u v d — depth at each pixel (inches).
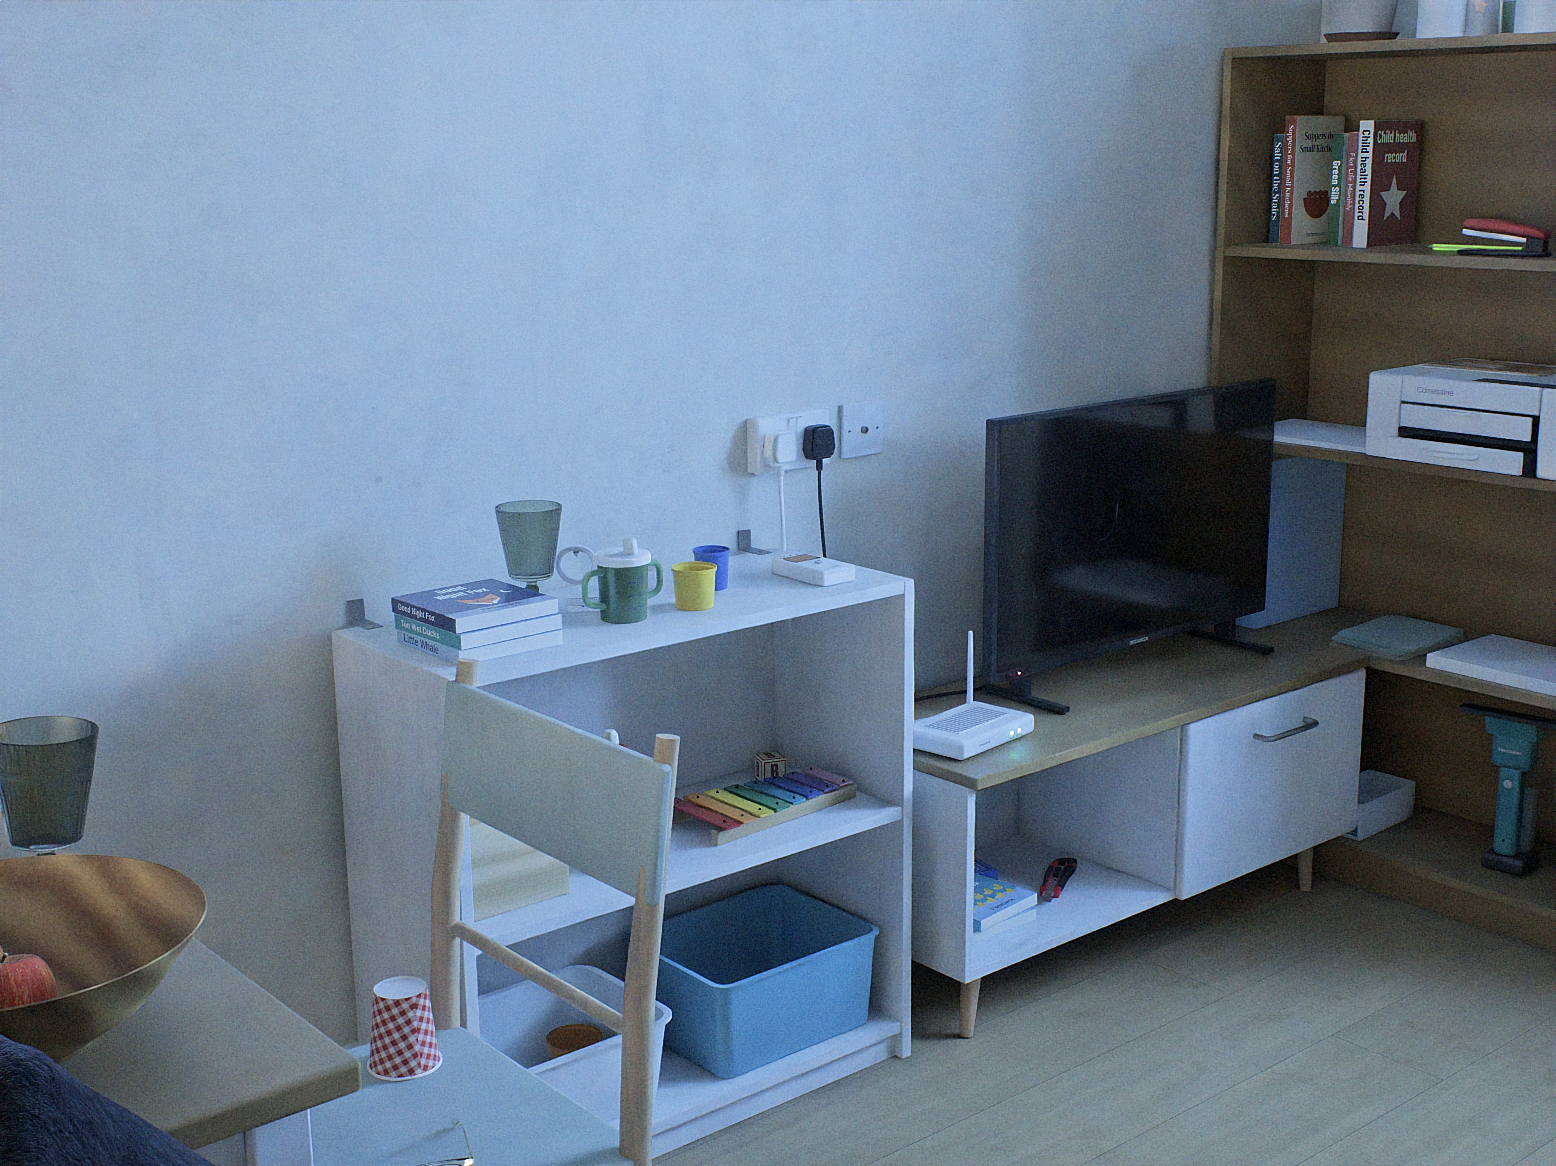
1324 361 145.87
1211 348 139.83
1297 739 129.11
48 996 51.17
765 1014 106.64
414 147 96.62
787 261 113.62
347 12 93.07
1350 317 143.53
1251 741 125.66
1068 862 127.43
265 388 93.67
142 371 89.56
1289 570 143.04
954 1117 106.53
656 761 66.62
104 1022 50.69
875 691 109.99
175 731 93.70
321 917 100.79
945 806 111.20
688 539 112.38
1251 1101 107.92
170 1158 43.01
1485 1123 105.27
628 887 67.78
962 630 128.98
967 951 111.94
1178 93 133.85
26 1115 40.74
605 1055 100.04
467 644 90.33
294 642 97.03
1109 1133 104.66
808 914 116.10
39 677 88.89
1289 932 130.49
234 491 93.54
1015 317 127.09
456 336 100.04
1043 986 122.69
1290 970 124.62
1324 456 134.03
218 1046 52.89
